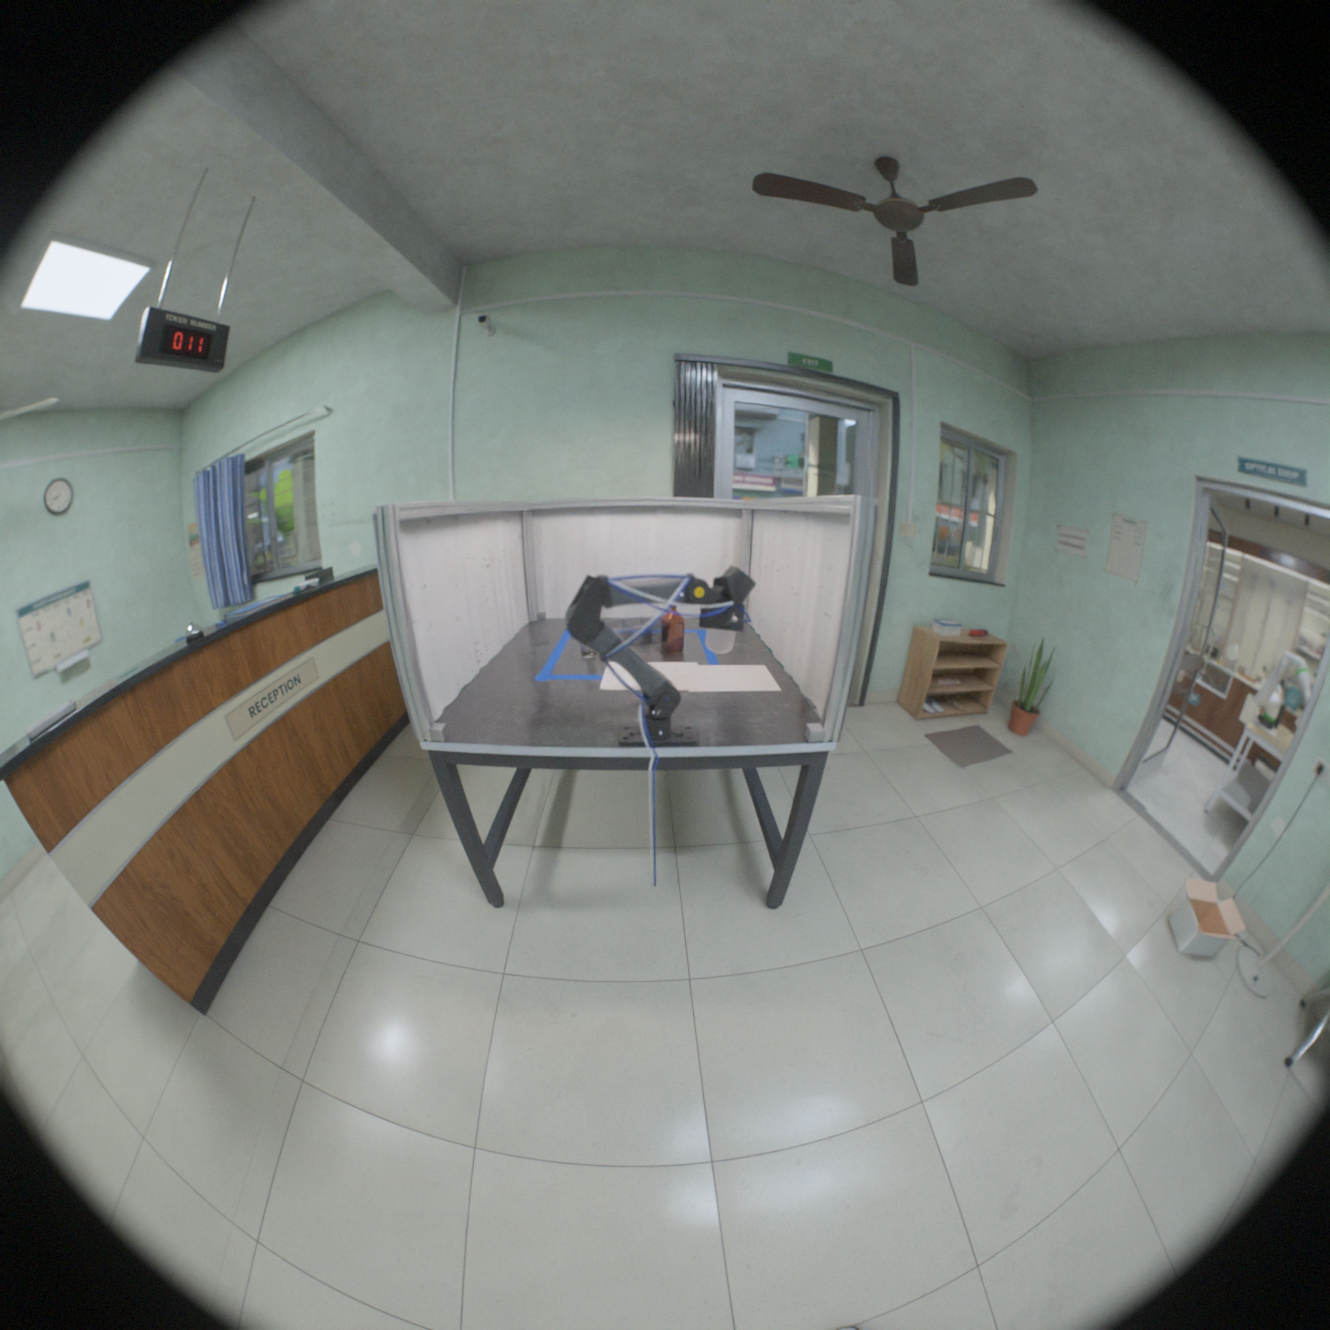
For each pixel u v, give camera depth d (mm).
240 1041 352
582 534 1816
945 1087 516
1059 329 1093
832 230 1120
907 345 1750
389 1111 428
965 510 2348
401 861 1321
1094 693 1728
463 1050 690
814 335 1754
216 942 543
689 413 1950
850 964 1005
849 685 893
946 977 868
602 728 1008
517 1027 802
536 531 1798
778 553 1447
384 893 1152
